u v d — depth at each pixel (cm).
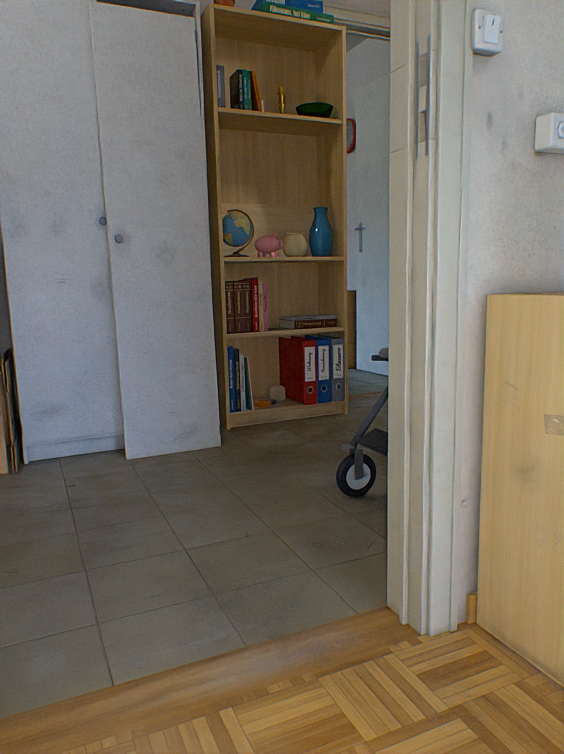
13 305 219.8
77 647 113.6
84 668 107.4
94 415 237.9
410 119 102.4
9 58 208.1
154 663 108.3
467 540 116.2
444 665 105.9
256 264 300.8
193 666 107.2
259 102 267.6
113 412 240.9
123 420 231.6
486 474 111.8
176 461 229.8
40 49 211.7
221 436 265.2
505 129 105.7
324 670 105.3
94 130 223.0
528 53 105.4
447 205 101.4
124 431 232.1
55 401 230.9
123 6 219.6
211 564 145.7
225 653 110.8
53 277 224.2
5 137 211.1
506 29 102.7
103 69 218.5
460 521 114.7
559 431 95.4
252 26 265.9
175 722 93.7
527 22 104.4
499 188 107.1
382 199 398.1
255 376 309.4
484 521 113.5
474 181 104.5
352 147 448.6
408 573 116.9
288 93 294.9
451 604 114.7
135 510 181.3
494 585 112.5
